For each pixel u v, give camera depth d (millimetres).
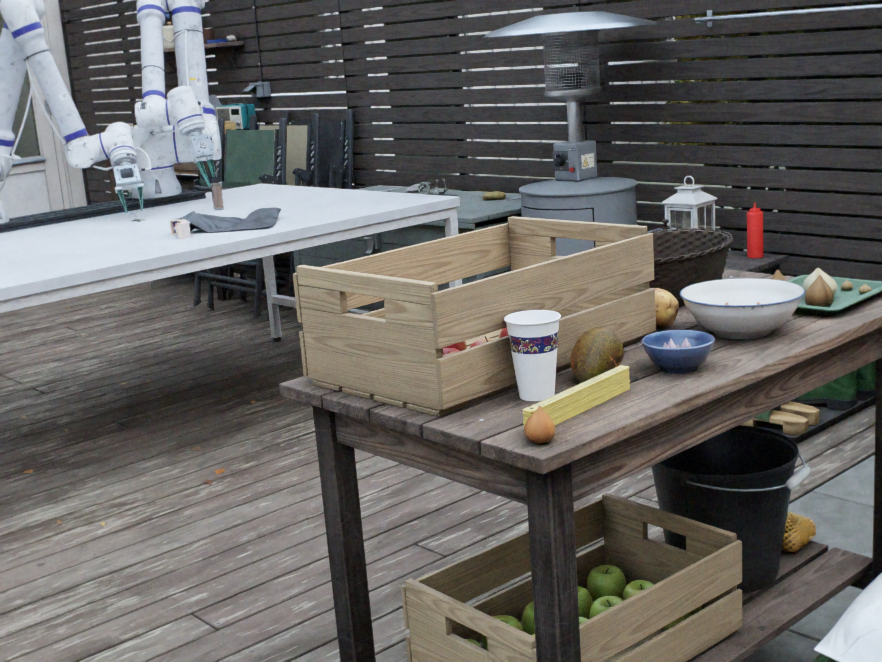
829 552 2323
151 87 4502
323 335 1789
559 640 1555
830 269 4052
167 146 4631
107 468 3805
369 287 1682
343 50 5804
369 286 1682
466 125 5259
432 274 2006
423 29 5331
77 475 3760
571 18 4039
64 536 3272
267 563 3001
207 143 4398
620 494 3268
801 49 3951
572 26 3946
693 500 2136
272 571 2952
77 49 7954
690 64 4299
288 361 4962
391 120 5639
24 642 2673
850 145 3896
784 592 2176
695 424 1719
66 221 4413
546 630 1566
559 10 4708
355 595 1933
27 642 2672
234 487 3551
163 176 4666
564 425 1557
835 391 3792
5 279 3271
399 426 1646
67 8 7937
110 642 2645
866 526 2936
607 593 2141
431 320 1601
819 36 3891
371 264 1907
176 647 2606
